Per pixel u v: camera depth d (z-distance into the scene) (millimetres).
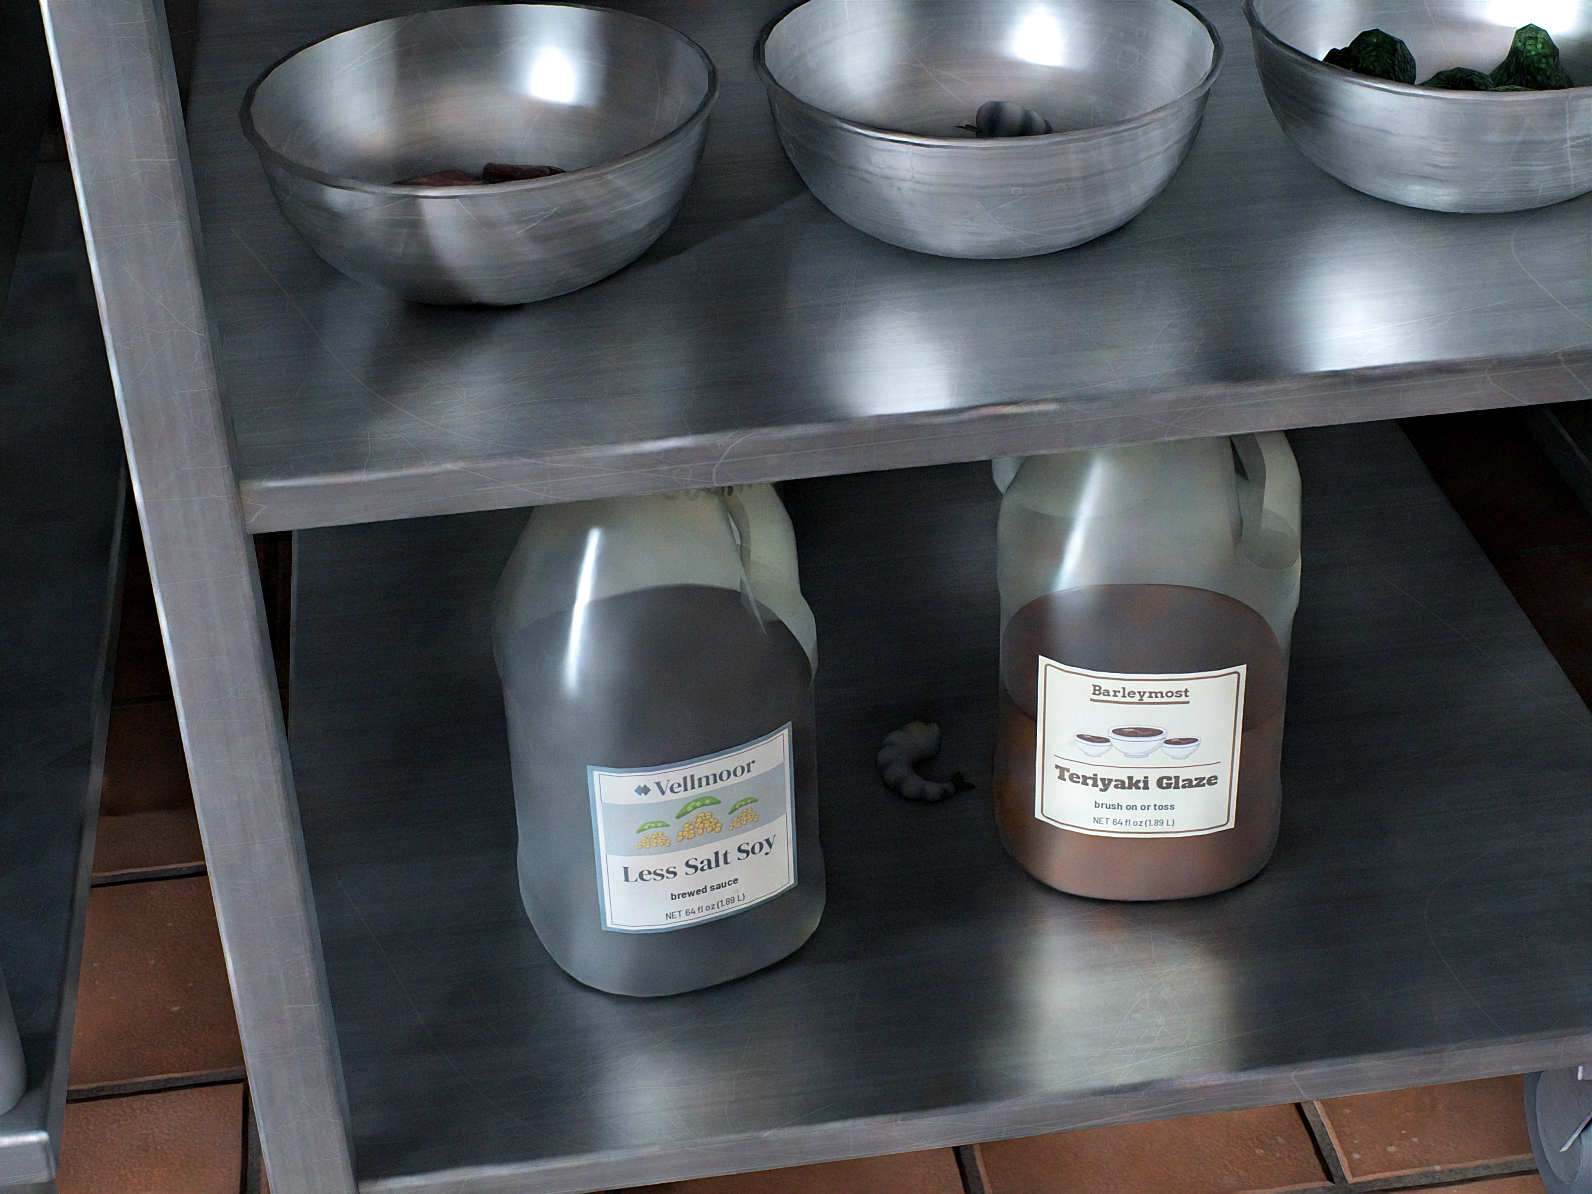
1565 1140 1132
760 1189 1196
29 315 1520
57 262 1575
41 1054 1013
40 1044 1018
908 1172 1202
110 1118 1246
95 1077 1269
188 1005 1309
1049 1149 1211
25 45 1064
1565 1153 1145
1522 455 1700
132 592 1618
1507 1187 1183
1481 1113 1221
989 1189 1192
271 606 1600
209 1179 1212
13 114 1019
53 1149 987
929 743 1183
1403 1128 1215
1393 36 987
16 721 1193
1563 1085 1128
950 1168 1203
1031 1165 1203
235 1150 1226
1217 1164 1200
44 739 1181
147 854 1408
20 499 1352
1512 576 1585
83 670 1224
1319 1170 1195
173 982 1324
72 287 1547
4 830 1128
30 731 1186
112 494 1353
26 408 1430
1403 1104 1228
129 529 1359
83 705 1201
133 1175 1215
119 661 1557
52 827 1129
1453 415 1744
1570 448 1353
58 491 1357
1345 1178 1191
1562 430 1363
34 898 1090
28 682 1218
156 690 1532
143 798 1448
